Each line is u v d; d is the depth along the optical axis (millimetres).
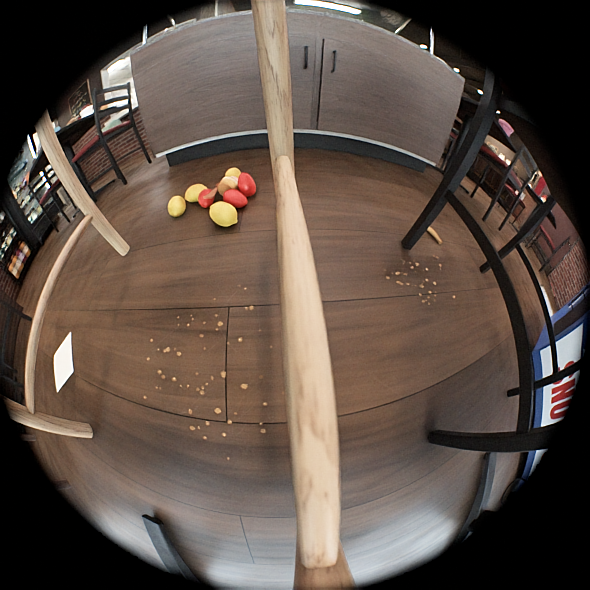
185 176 571
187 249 343
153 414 181
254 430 188
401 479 127
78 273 322
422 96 280
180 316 267
